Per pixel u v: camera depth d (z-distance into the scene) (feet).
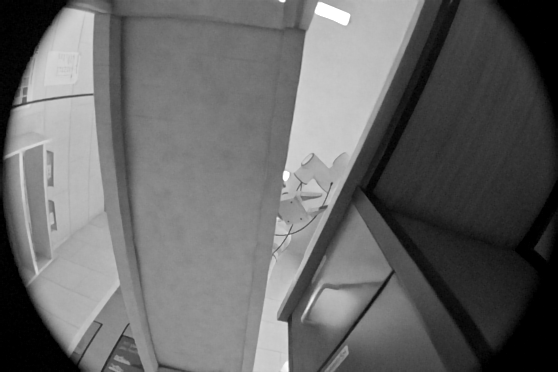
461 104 1.587
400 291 1.002
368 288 1.241
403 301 0.962
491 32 1.399
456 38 1.431
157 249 1.882
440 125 1.644
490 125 1.635
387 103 1.597
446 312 0.743
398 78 1.537
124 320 8.066
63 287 4.817
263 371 4.869
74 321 4.262
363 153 1.724
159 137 1.555
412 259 1.007
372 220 1.435
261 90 1.450
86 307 4.671
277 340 5.690
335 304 1.523
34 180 4.141
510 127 1.636
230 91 1.452
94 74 1.289
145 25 1.308
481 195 1.843
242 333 2.240
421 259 1.032
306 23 1.093
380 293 1.130
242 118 1.510
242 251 1.879
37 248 4.768
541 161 1.729
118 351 6.960
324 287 1.548
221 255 1.895
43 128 4.281
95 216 7.212
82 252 5.901
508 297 1.171
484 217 1.919
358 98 7.227
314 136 7.655
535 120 1.607
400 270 1.052
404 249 1.077
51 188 4.991
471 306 1.001
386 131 1.652
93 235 6.572
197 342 2.311
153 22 1.303
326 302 1.658
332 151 7.830
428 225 1.858
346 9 6.339
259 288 1.856
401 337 0.893
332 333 1.424
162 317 2.181
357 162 1.749
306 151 7.834
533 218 1.932
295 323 2.094
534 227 1.924
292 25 1.167
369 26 6.490
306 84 7.095
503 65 1.475
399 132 1.553
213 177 1.655
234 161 1.613
